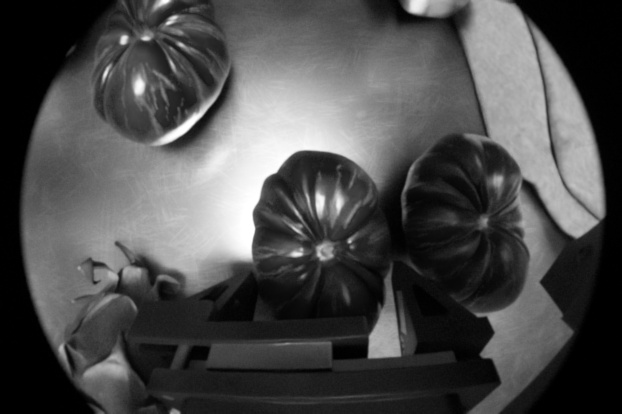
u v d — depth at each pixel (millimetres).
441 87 206
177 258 178
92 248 171
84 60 173
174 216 179
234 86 186
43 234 166
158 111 123
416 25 206
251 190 185
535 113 215
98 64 121
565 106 211
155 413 110
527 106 214
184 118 139
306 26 194
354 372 68
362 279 126
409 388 62
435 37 207
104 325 117
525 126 212
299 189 122
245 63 188
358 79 197
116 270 173
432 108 204
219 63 148
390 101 200
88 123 173
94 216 172
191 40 130
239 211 184
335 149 193
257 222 140
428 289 114
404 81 202
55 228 168
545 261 213
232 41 187
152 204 177
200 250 180
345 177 125
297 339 78
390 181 197
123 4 117
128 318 126
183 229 179
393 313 195
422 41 206
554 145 210
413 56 204
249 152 186
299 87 192
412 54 204
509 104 211
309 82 193
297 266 131
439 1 172
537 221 213
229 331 82
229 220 183
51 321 164
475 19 211
